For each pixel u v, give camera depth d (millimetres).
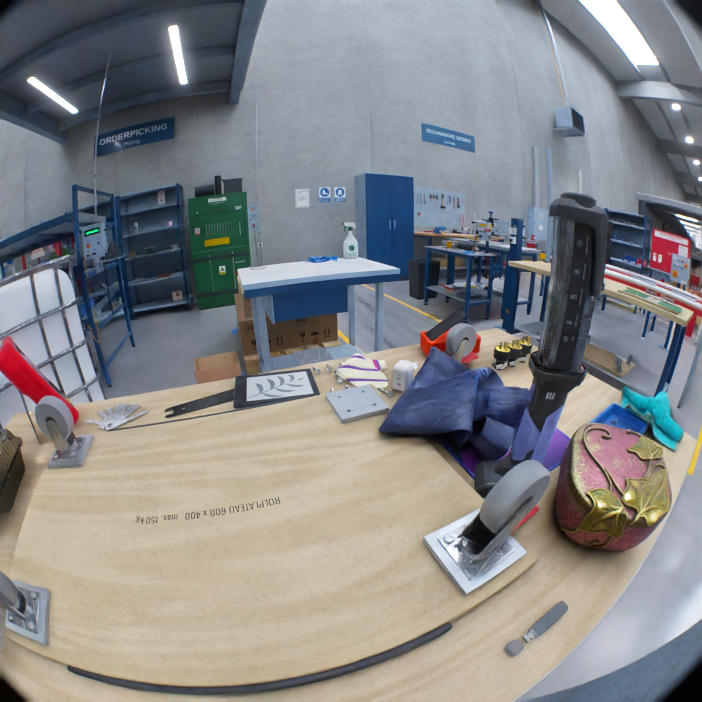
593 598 158
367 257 5245
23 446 350
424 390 479
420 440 425
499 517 208
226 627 174
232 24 1837
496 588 202
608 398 490
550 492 317
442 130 5247
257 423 470
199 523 286
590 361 1976
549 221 2635
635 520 164
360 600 212
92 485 303
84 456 347
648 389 1489
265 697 119
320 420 478
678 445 304
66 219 1600
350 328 2439
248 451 409
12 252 1864
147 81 2545
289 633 177
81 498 276
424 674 142
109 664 91
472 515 285
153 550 238
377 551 263
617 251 4446
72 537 215
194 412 522
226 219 3967
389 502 325
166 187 3768
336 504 325
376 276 1779
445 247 3787
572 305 230
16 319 801
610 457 249
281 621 189
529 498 217
